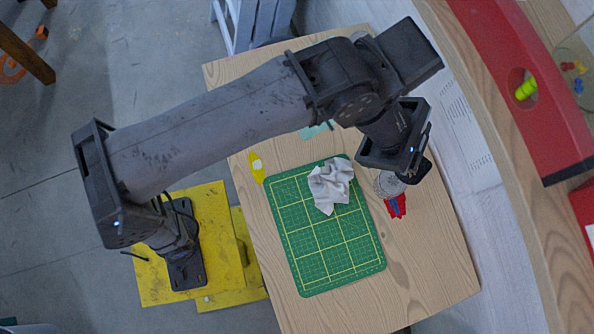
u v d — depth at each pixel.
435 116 0.668
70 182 1.491
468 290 0.637
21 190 1.482
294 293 0.634
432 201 0.679
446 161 0.678
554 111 0.199
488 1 0.222
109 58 1.653
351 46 0.302
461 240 0.661
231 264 0.698
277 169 0.690
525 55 0.208
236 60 0.749
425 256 0.653
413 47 0.326
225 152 0.298
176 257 0.590
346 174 0.667
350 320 0.623
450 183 0.691
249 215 0.668
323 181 0.682
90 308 1.355
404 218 0.671
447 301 0.632
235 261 0.699
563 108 0.194
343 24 0.979
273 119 0.287
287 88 0.285
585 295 0.213
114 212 0.254
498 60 0.239
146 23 1.706
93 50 1.667
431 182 0.689
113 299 1.370
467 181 0.621
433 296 0.634
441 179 0.691
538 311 0.476
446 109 0.610
